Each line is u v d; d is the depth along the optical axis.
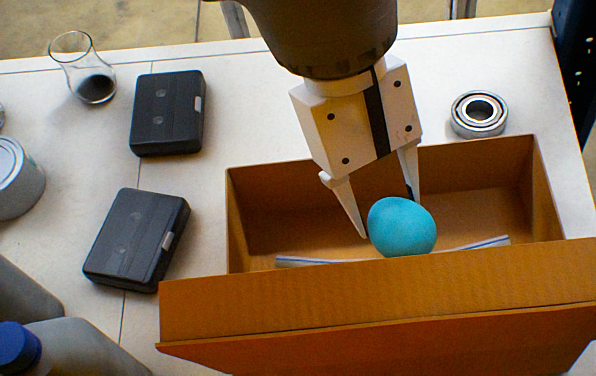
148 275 0.775
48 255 0.836
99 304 0.796
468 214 0.796
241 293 0.430
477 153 0.741
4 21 2.377
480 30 0.931
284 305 0.425
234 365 0.560
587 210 0.785
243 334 0.421
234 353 0.482
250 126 0.896
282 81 0.926
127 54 0.981
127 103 0.938
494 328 0.470
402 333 0.455
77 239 0.842
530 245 0.422
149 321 0.779
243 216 0.796
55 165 0.900
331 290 0.425
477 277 0.418
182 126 0.871
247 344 0.446
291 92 0.596
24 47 2.306
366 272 0.426
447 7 1.355
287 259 0.778
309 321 0.420
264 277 0.432
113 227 0.810
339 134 0.594
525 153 0.747
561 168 0.815
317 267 0.430
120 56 0.981
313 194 0.796
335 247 0.795
